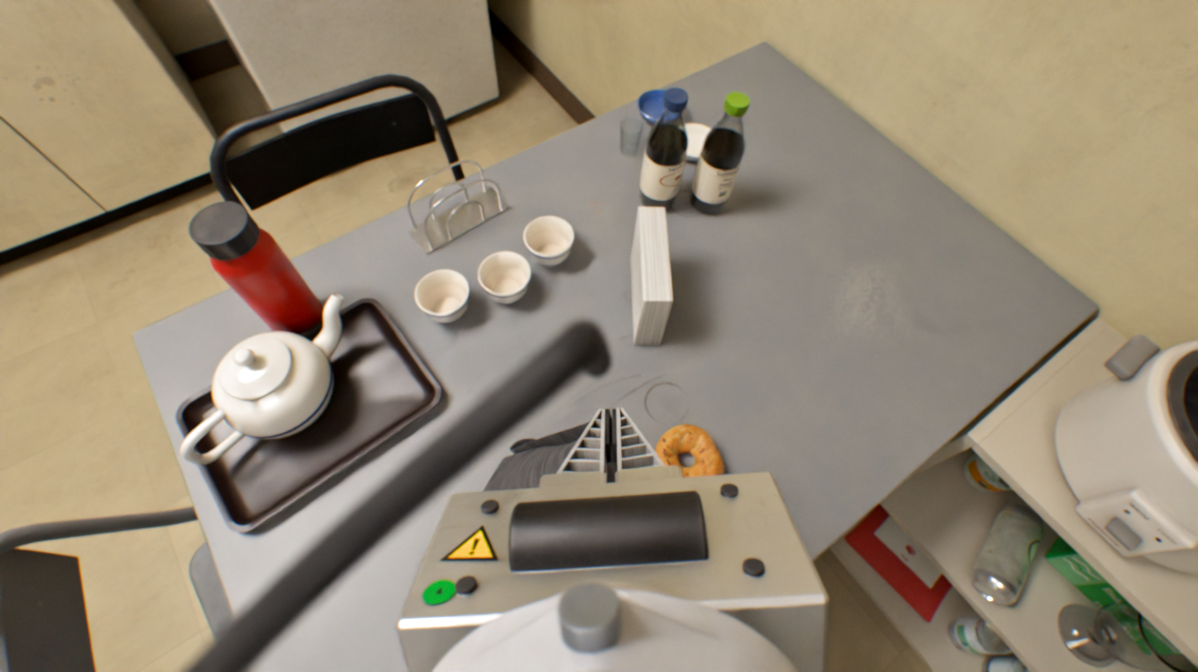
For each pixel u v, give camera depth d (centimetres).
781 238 93.0
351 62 164.6
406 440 74.4
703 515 17.4
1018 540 97.2
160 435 146.6
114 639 124.8
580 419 76.8
